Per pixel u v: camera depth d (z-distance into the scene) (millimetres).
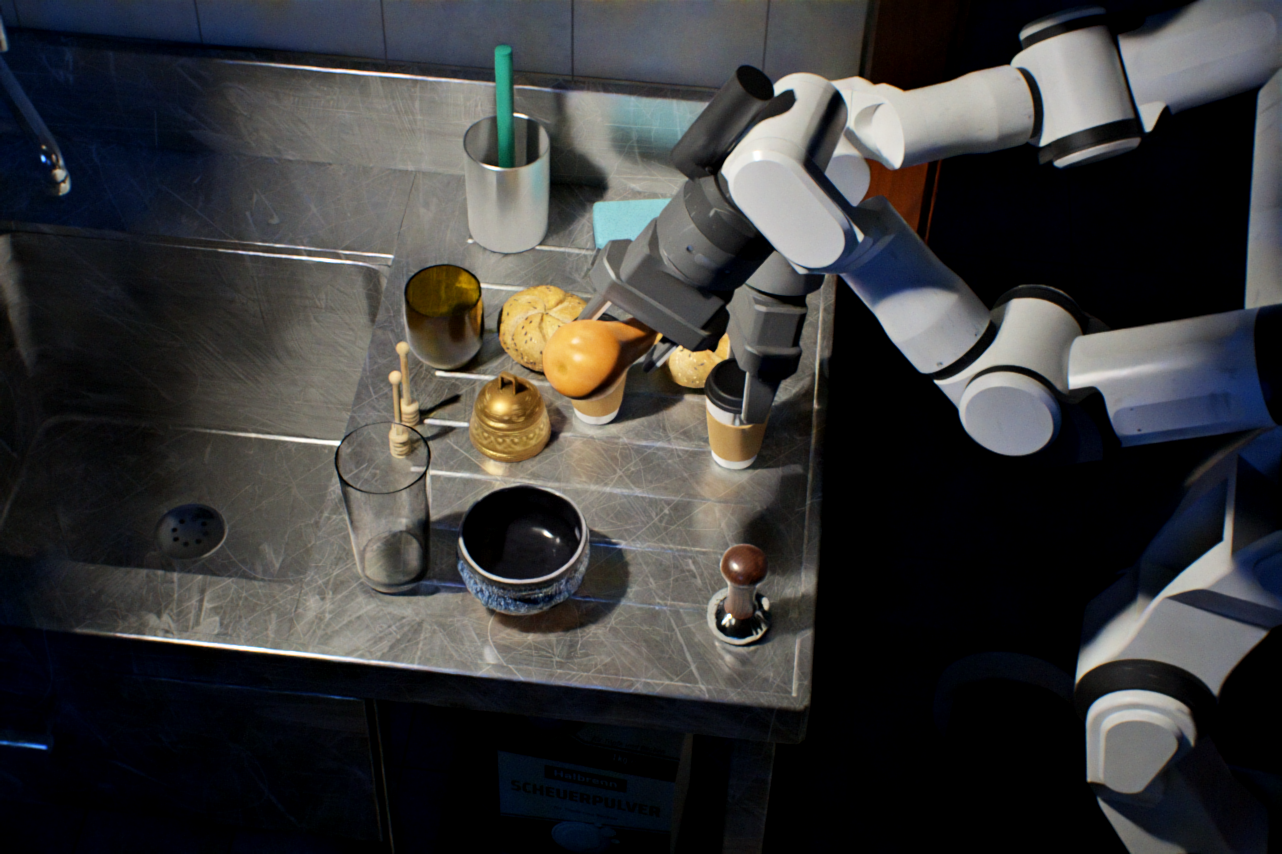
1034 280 3431
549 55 2169
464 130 2226
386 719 2003
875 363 2432
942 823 2521
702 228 1585
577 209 2239
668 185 2250
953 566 3026
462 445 2009
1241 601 1951
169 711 1921
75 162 2277
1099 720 2113
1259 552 1892
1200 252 3483
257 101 2230
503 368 2079
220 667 1857
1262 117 1692
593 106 2181
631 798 2294
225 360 2332
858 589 2754
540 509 1901
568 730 2296
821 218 1524
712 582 1902
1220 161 3640
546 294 2076
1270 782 2401
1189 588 1966
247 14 2176
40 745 1883
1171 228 3522
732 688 1823
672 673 1833
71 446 2398
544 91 2174
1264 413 1518
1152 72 1810
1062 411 1568
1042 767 2561
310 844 2701
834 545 2688
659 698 1813
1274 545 1881
